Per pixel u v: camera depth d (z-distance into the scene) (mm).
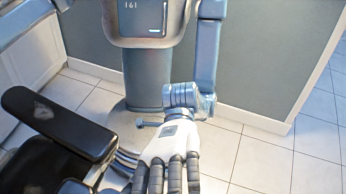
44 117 776
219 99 1915
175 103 568
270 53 1500
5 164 1047
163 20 882
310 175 1677
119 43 992
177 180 381
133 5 859
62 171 951
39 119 768
